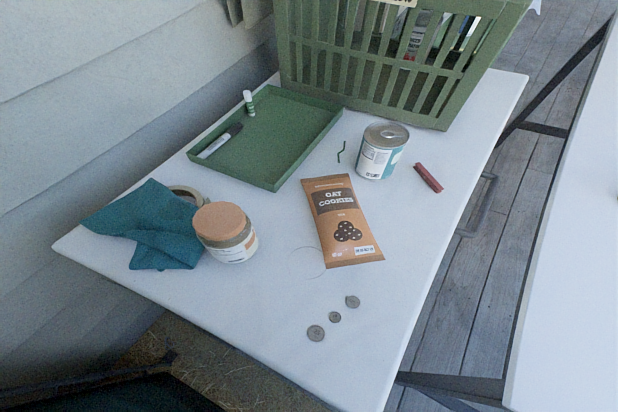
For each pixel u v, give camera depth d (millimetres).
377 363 420
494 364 1158
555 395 465
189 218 511
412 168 625
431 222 549
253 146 658
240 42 821
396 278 488
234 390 1112
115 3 540
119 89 611
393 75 614
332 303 464
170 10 620
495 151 1784
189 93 750
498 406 544
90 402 662
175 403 870
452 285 1322
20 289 664
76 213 665
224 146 658
